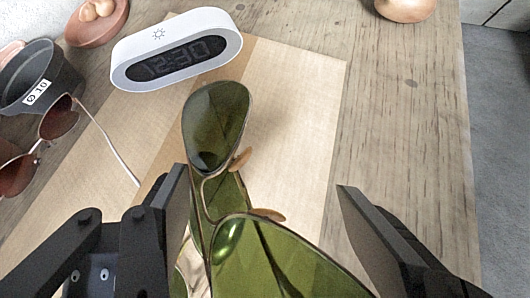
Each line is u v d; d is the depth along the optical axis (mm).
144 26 352
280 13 261
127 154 213
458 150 135
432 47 177
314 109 177
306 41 224
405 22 190
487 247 504
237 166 104
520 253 484
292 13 255
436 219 122
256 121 188
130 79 236
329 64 195
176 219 81
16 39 391
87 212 70
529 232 496
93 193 201
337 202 141
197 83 236
